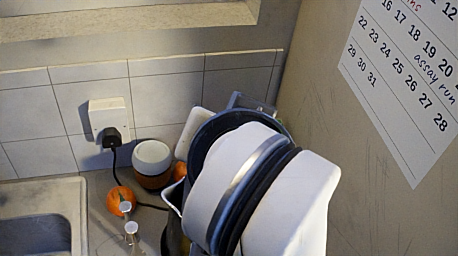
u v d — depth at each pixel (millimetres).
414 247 463
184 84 790
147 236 827
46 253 933
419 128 437
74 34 654
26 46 640
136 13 717
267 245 133
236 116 237
